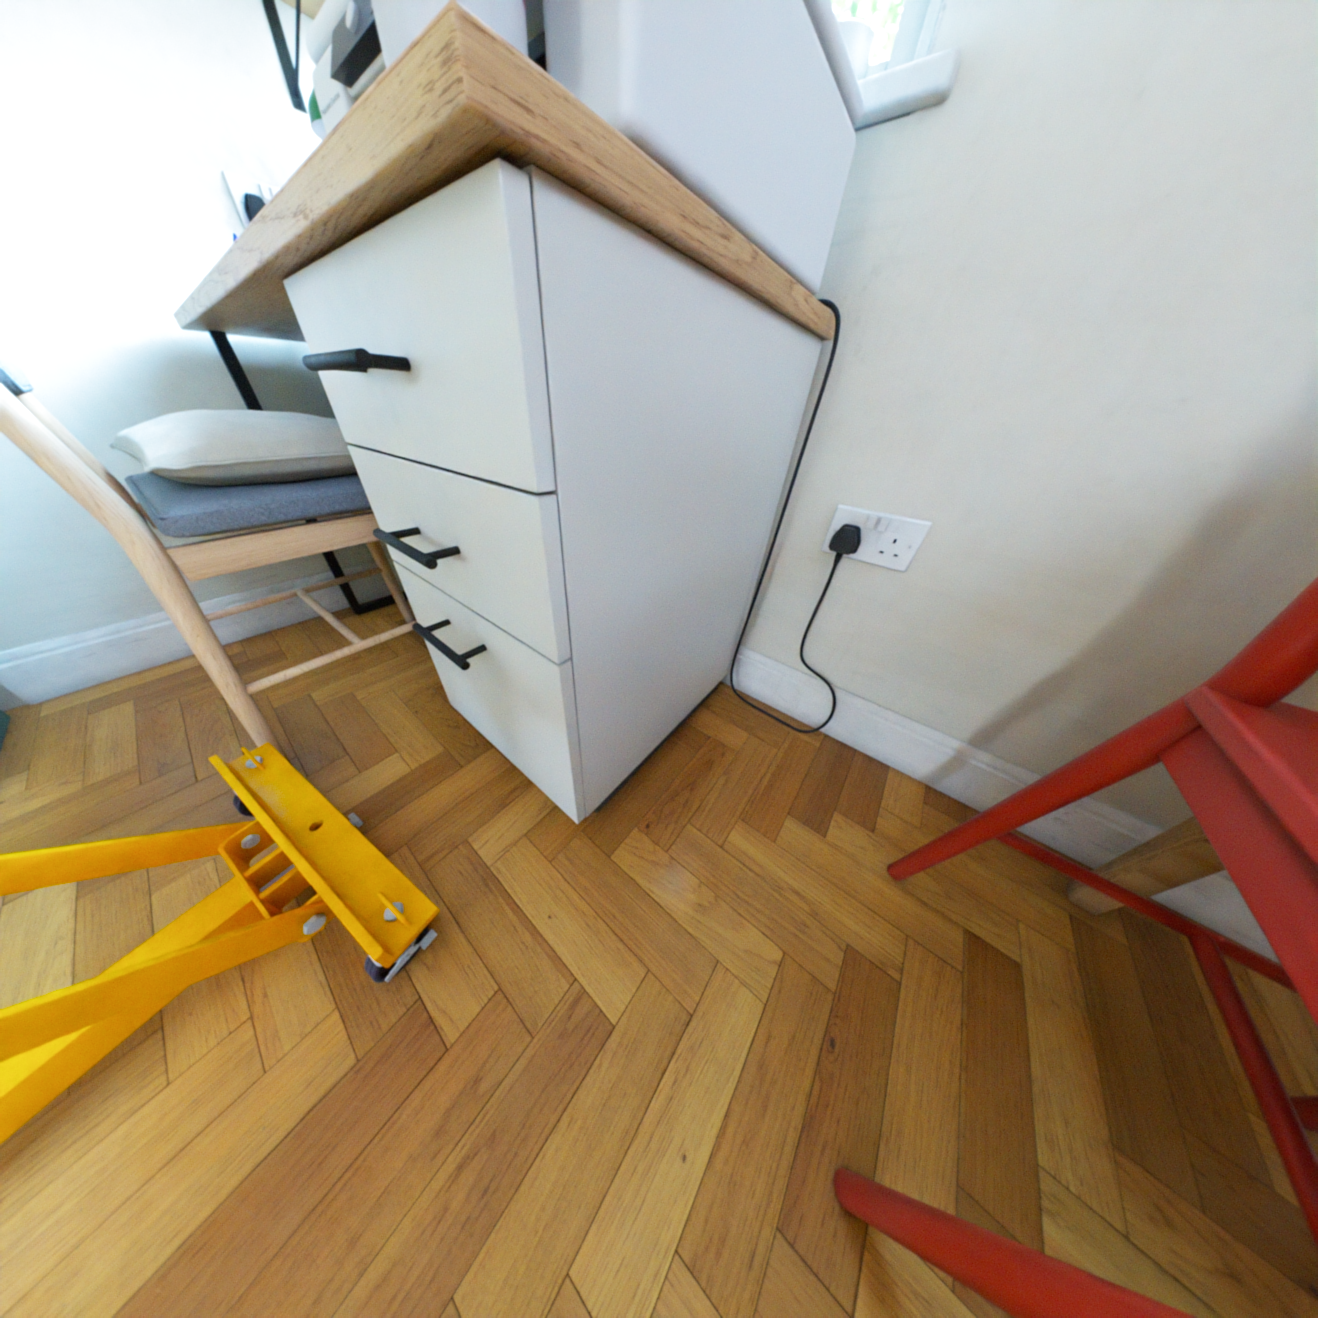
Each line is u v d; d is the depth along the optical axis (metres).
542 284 0.189
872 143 0.410
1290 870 0.198
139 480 0.571
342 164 0.190
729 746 0.772
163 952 0.382
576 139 0.165
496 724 0.577
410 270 0.223
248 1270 0.285
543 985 0.442
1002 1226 0.320
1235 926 0.508
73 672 0.794
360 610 1.136
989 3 0.325
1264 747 0.227
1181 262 0.327
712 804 0.657
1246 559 0.378
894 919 0.520
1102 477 0.416
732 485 0.468
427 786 0.657
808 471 0.612
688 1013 0.428
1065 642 0.502
